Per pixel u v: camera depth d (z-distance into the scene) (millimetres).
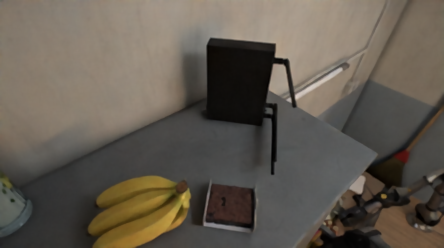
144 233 345
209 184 453
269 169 509
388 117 1828
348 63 1242
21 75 380
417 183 1141
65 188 470
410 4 1450
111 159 524
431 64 1495
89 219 424
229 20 602
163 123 612
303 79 1072
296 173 502
